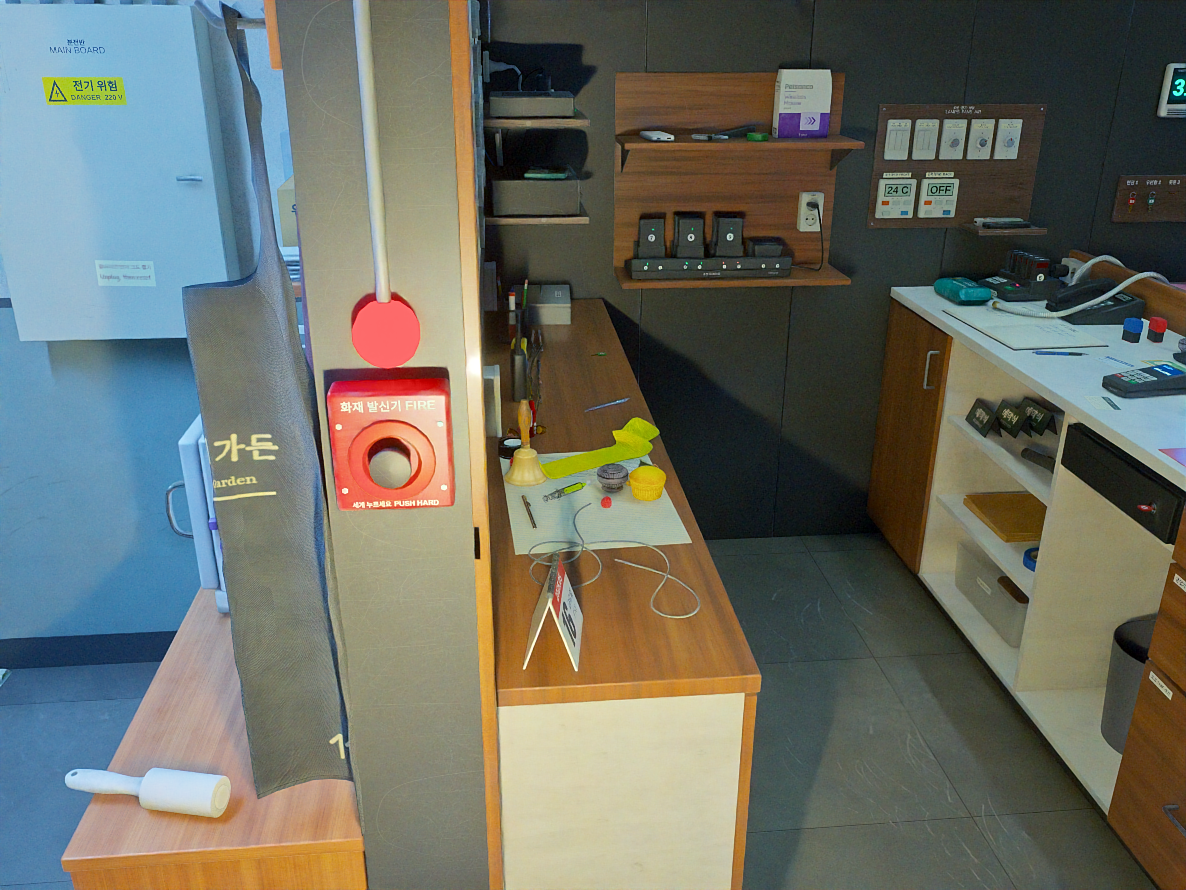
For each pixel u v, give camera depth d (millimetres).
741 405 3485
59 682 2854
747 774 1429
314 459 1097
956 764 2557
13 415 2636
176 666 1651
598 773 1399
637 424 2183
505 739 1362
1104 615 2601
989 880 2208
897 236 3314
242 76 975
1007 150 3222
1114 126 3249
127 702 2771
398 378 1047
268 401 1116
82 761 2548
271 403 1116
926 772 2529
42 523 2756
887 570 3475
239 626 1209
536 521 1785
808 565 3505
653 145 2893
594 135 3097
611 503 1836
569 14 2961
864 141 3187
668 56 3033
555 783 1398
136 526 2787
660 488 1860
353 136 953
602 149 3115
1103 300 2958
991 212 3307
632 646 1426
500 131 2904
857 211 3269
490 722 1223
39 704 2761
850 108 3144
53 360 2593
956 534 3202
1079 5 3097
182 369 2635
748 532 3677
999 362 2647
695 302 3330
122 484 2737
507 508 1834
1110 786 2335
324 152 956
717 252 3099
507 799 1400
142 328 2453
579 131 3088
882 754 2591
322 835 1308
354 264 998
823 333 3416
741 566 3495
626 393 2418
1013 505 3022
